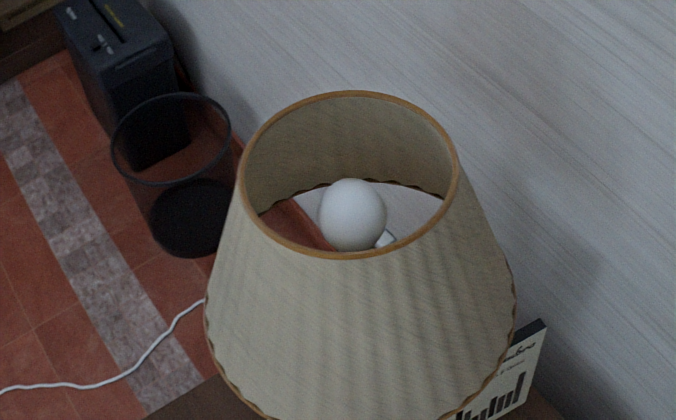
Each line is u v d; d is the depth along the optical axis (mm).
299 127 756
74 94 2244
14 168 2084
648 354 949
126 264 1870
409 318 656
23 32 2290
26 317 1792
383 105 728
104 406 1647
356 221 684
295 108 713
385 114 744
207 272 1844
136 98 1873
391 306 644
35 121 2189
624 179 835
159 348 1729
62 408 1645
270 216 1932
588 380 1113
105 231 1933
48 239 1929
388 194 1393
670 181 771
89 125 2161
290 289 647
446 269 657
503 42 899
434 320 669
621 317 965
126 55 1771
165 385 1673
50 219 1967
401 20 1064
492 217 1125
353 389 688
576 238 970
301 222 1861
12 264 1888
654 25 684
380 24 1118
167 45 1822
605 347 1031
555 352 1159
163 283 1832
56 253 1901
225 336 748
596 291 987
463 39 964
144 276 1847
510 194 1054
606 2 723
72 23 1864
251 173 754
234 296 710
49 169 2072
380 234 707
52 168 2073
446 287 663
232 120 1971
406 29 1066
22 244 1924
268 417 739
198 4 1751
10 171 2078
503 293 767
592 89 808
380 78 1202
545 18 814
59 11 1900
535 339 888
